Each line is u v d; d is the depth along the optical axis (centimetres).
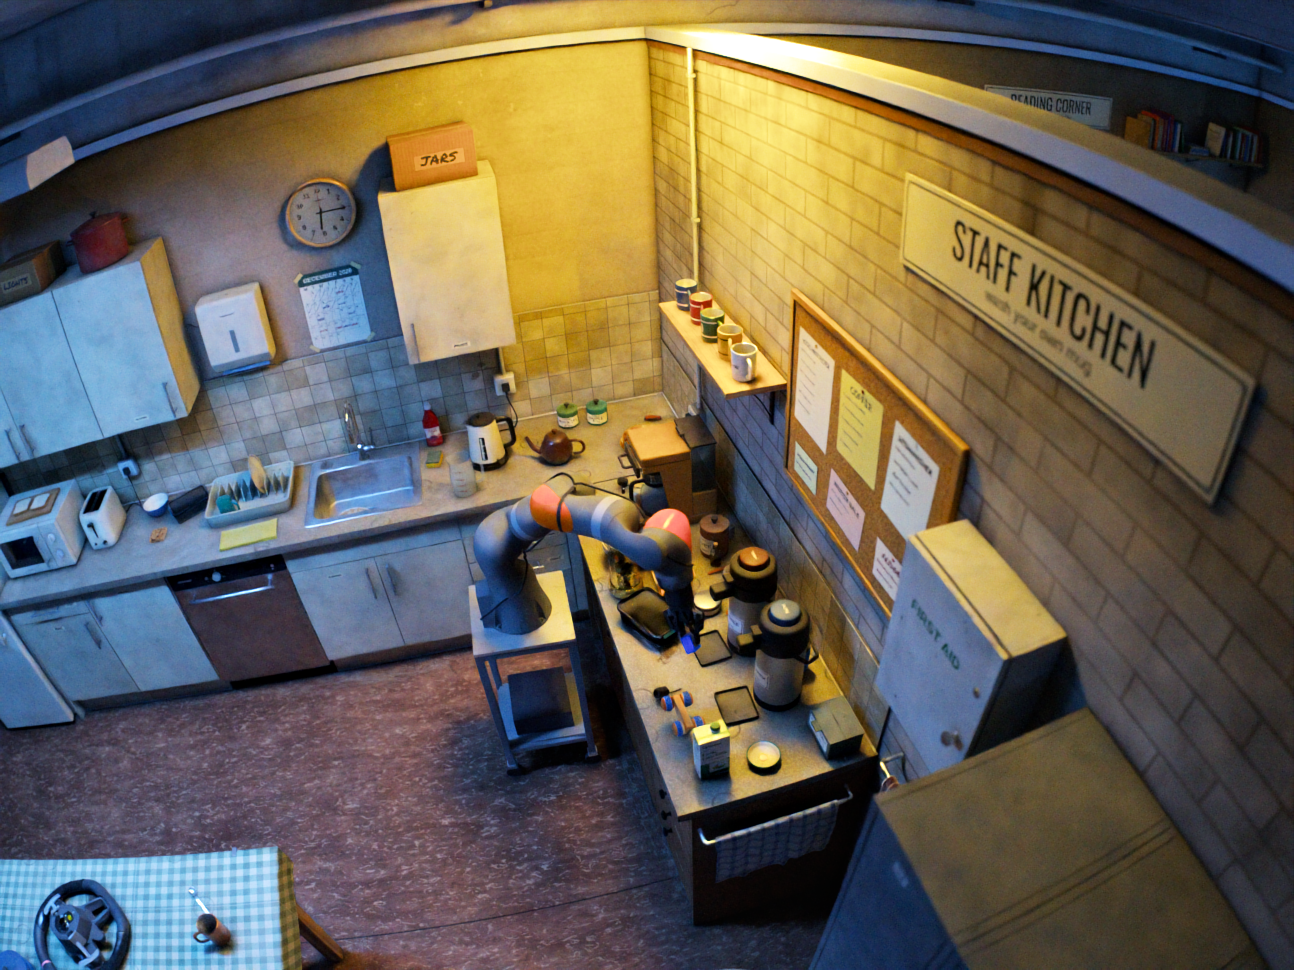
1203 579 94.1
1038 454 130.1
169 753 321.4
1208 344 86.4
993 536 148.8
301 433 349.8
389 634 357.7
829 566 235.4
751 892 256.4
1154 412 99.0
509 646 276.7
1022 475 135.9
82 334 257.8
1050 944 89.1
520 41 278.5
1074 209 106.2
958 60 331.8
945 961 95.7
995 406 140.2
